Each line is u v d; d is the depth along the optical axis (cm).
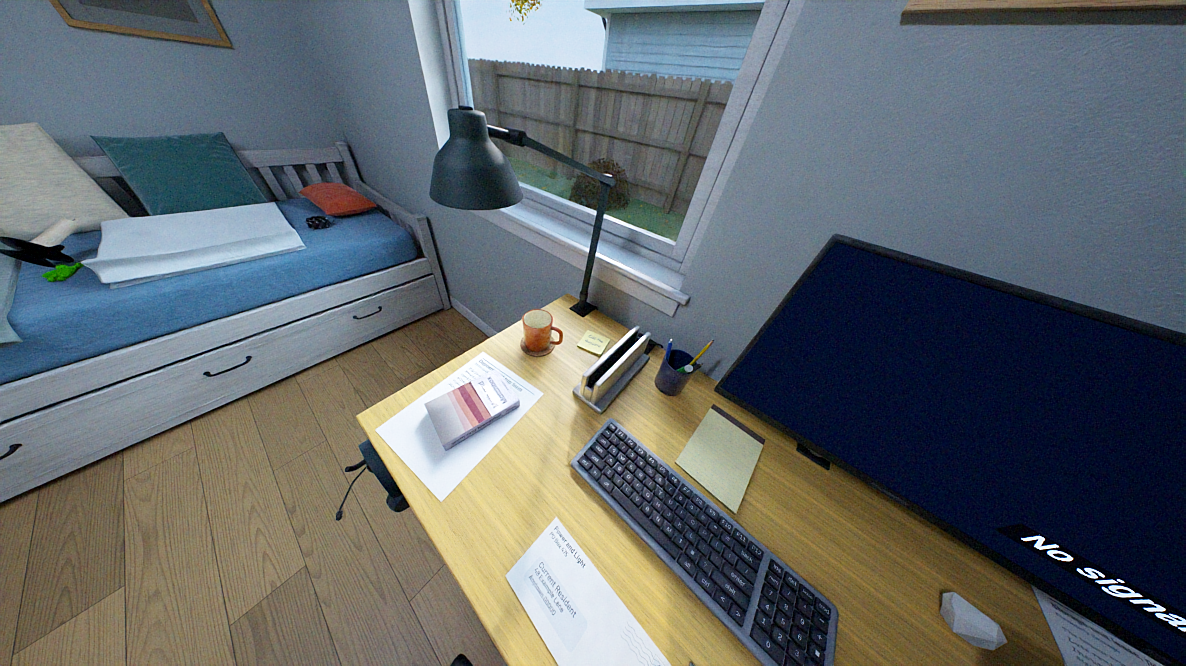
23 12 101.0
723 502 49.9
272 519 97.2
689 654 36.1
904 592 43.4
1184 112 27.1
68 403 91.4
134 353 97.5
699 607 39.6
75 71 112.2
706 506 47.9
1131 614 29.3
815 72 40.9
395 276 154.7
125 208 132.4
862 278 30.9
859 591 42.9
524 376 67.4
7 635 73.4
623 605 38.8
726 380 48.9
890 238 43.8
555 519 45.7
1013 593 44.8
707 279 66.4
